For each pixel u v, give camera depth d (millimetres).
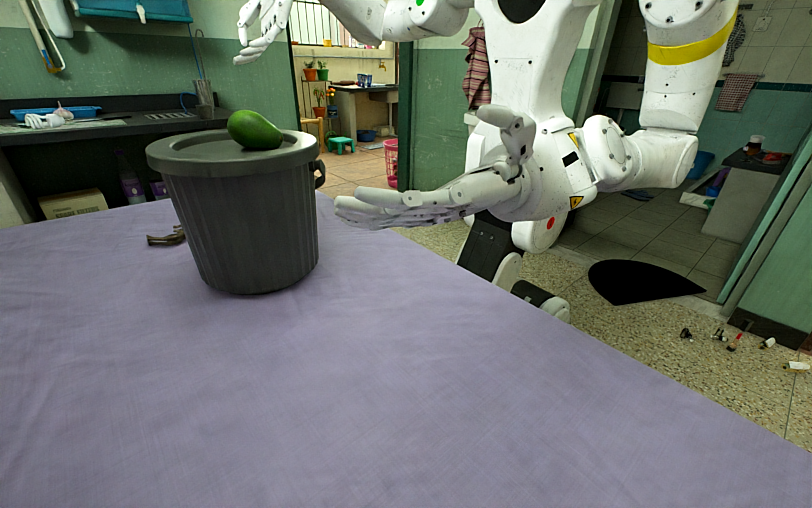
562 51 612
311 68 4503
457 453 377
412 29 803
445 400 435
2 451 367
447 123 2598
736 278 1764
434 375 469
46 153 1515
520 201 341
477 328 553
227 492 338
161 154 483
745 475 363
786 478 362
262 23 628
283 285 609
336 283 654
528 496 341
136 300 595
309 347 509
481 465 366
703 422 416
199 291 622
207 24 1711
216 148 581
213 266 568
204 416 408
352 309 588
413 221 317
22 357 479
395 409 422
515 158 296
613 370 484
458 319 572
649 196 3279
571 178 366
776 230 1535
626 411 427
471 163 796
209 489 340
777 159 2294
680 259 2274
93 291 615
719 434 403
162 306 583
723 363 1487
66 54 1444
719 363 1486
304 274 639
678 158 564
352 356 495
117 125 1322
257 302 598
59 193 1591
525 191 338
